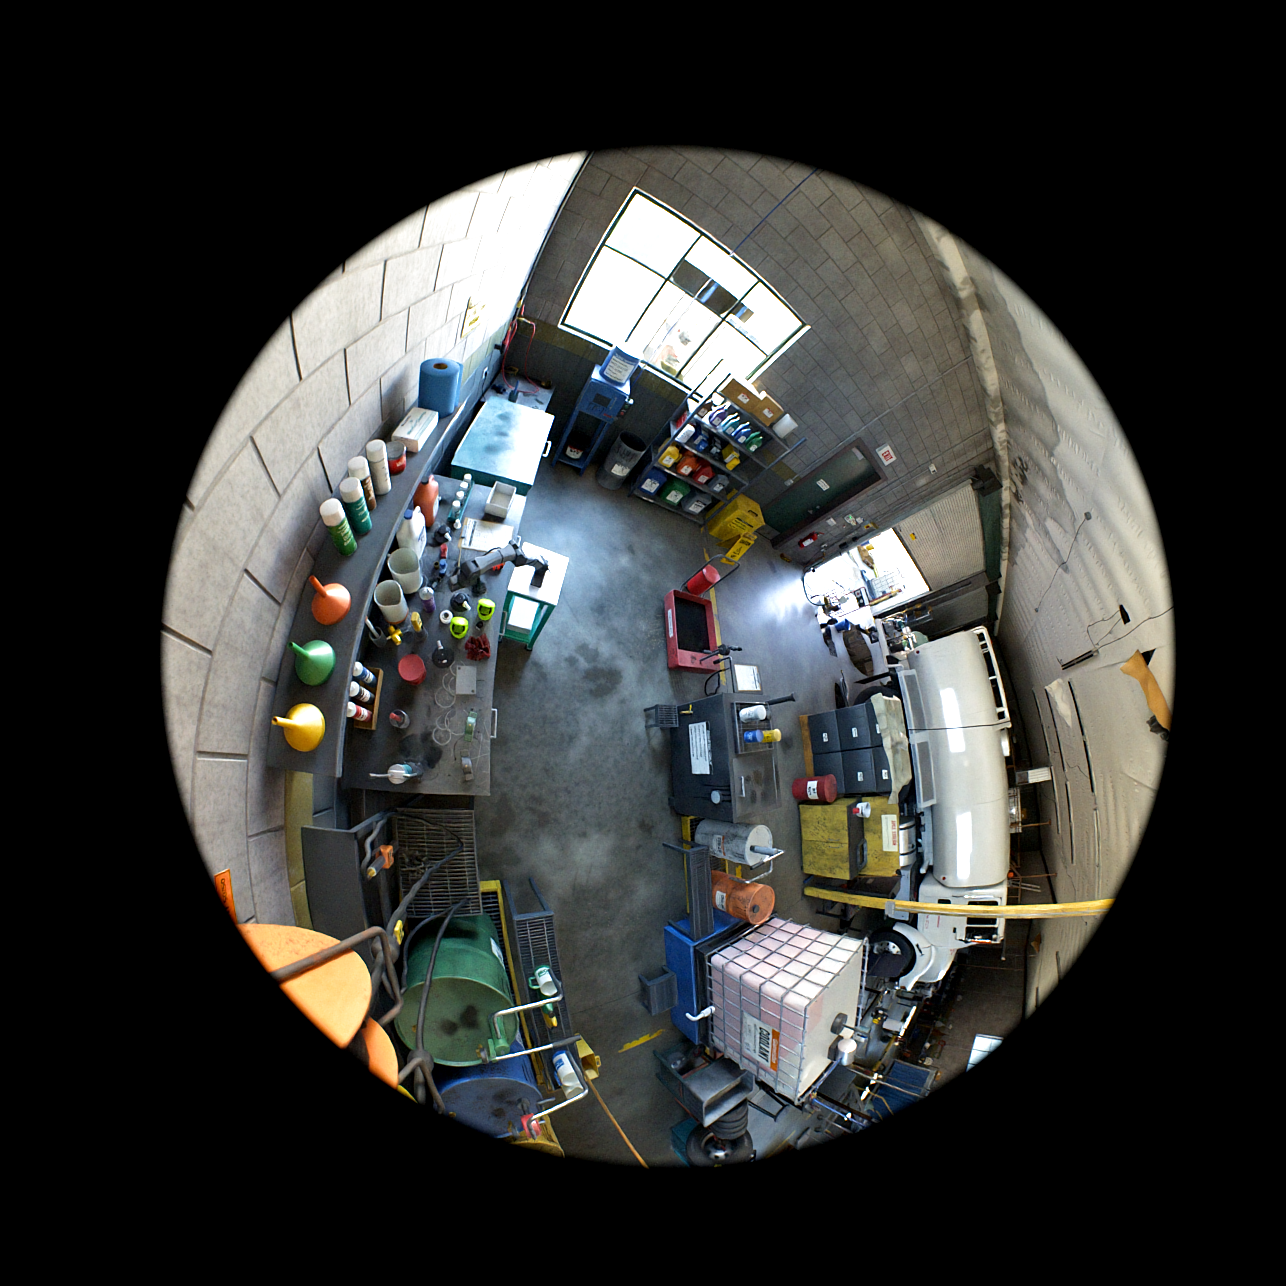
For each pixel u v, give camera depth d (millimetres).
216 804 180
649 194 760
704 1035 1562
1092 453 818
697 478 3407
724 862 2743
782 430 2761
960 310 1089
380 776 672
